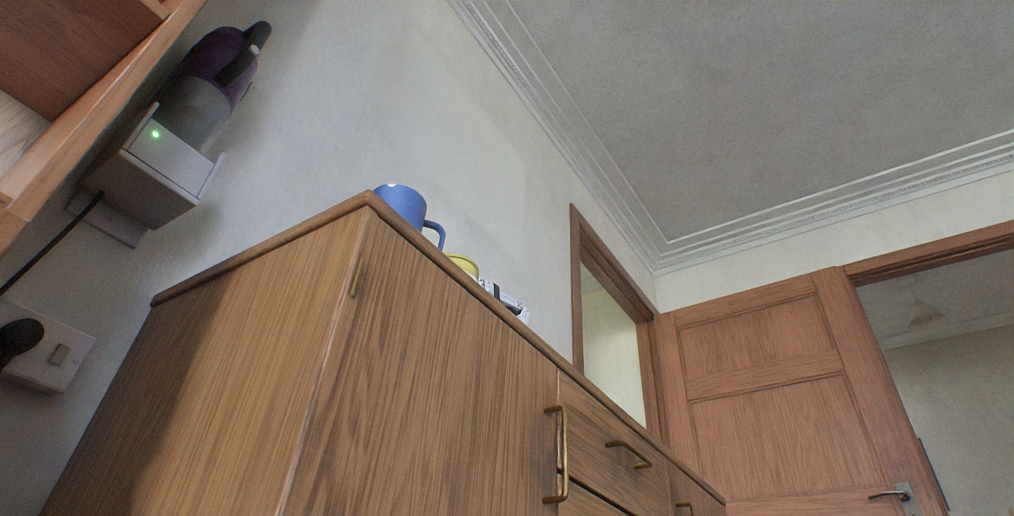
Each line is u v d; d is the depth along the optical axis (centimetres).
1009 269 320.1
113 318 76.8
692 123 252.7
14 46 66.5
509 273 178.6
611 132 259.2
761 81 234.0
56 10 62.5
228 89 91.7
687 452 248.6
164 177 76.4
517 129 222.8
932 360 365.2
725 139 258.7
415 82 166.5
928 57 221.5
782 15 211.5
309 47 130.3
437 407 59.6
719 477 236.4
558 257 216.9
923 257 251.7
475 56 210.3
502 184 195.0
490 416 67.3
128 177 75.3
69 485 62.8
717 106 244.9
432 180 157.3
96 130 51.8
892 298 348.1
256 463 45.6
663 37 221.1
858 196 278.4
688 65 230.1
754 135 256.0
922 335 374.4
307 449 44.6
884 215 272.5
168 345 69.4
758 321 264.8
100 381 73.1
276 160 110.8
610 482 89.5
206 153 97.7
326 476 45.3
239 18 114.4
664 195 289.2
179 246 88.1
